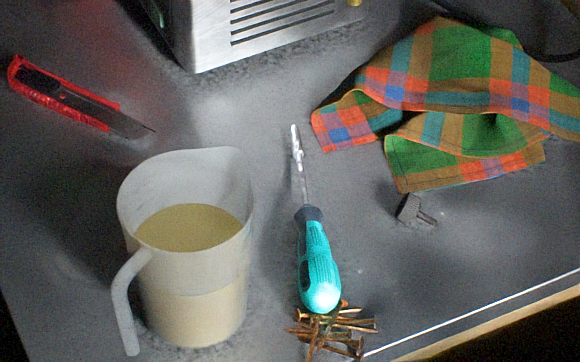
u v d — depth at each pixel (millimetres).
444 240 1025
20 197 1051
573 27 1202
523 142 1081
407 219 1023
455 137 1093
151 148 1089
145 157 1082
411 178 1068
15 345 1561
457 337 995
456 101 1102
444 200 1054
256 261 1009
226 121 1112
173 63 1160
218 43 1115
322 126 1107
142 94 1133
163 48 1174
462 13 1201
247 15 1108
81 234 1025
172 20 1113
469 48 1135
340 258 1012
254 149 1090
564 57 1140
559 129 1101
